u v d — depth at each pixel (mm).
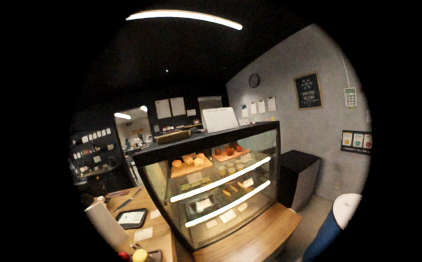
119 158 1605
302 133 1102
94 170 1247
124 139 3887
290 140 1303
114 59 596
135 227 252
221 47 1040
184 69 1434
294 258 388
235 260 279
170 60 1088
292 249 479
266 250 294
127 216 304
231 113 425
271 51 1086
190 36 750
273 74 1234
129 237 205
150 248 186
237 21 607
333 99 634
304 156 926
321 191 892
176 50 923
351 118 501
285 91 1165
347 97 479
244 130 377
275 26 623
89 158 1206
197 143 302
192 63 1314
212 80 2162
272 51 1072
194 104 2254
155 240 223
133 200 444
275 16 483
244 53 1218
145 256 123
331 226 236
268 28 673
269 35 790
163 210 269
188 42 839
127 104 1582
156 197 258
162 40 686
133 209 354
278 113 1390
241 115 2297
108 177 1193
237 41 936
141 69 1030
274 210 528
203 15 303
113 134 1503
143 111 3219
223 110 416
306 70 792
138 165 230
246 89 1888
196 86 2213
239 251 324
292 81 1017
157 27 498
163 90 1898
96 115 1242
